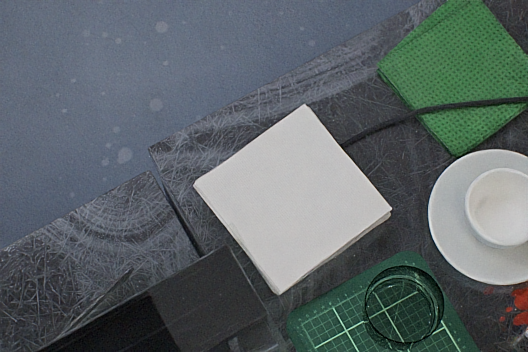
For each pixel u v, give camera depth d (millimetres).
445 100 1334
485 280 1258
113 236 1373
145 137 2315
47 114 2333
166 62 2365
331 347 1256
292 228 1252
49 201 2276
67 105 2339
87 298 1350
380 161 1324
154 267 1361
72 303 1349
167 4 2406
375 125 1332
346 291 1275
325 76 1358
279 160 1277
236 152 1330
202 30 2386
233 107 1347
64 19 2398
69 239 1373
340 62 1363
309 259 1241
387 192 1313
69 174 2293
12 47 2380
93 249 1369
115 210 1383
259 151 1280
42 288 1355
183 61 2365
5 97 2346
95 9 2404
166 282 791
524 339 1259
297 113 1293
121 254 1366
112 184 2285
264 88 1354
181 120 2325
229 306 786
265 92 1352
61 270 1361
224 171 1273
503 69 1345
